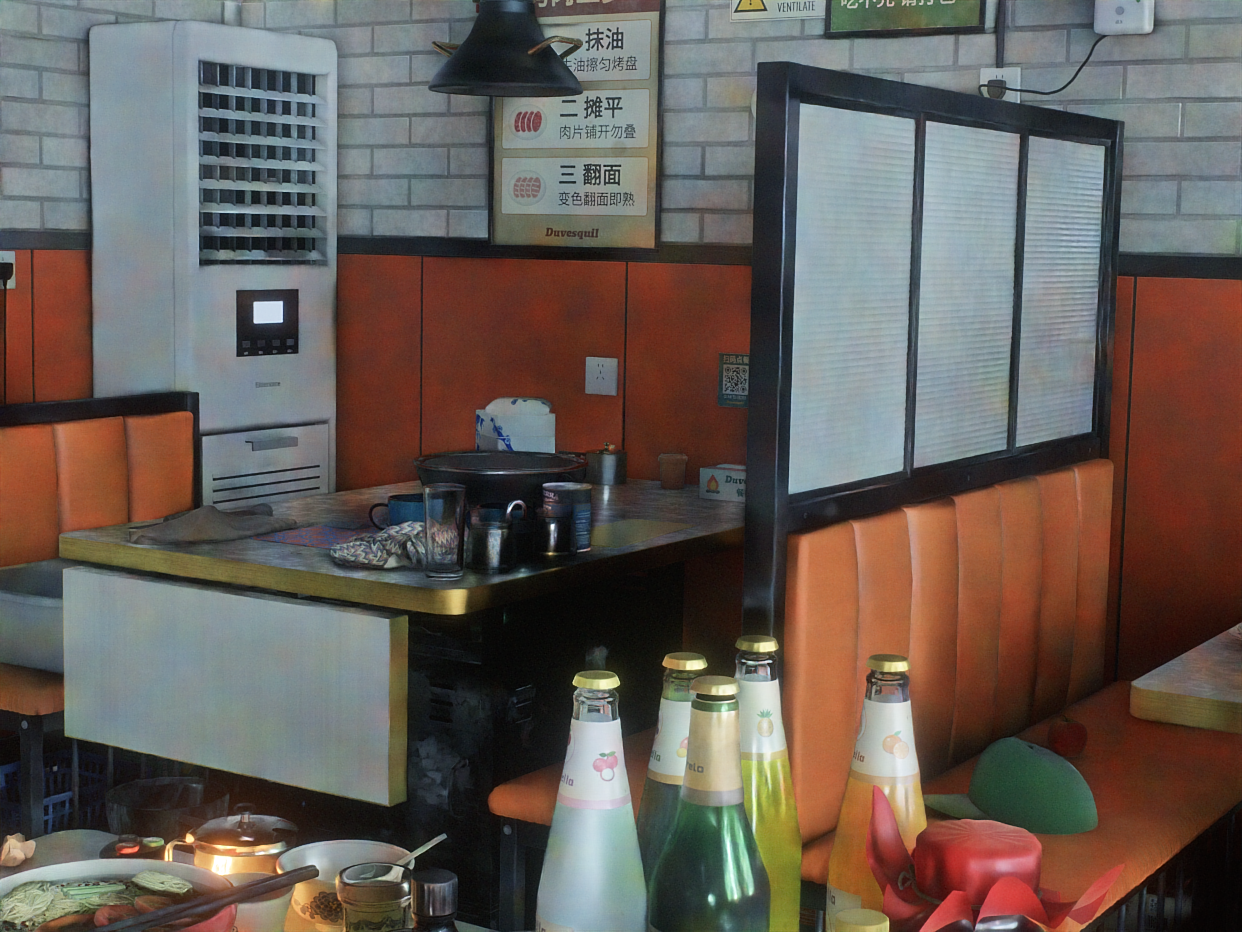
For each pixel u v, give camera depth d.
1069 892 2.667
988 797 2.915
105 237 4.759
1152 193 3.931
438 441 4.948
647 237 4.563
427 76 4.869
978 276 3.407
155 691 3.424
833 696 2.918
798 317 2.865
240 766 3.330
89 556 3.556
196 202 4.617
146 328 4.712
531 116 4.707
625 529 3.798
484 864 3.617
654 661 4.159
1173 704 2.511
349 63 4.997
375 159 4.978
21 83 4.596
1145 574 4.005
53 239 4.706
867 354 3.062
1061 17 4.000
